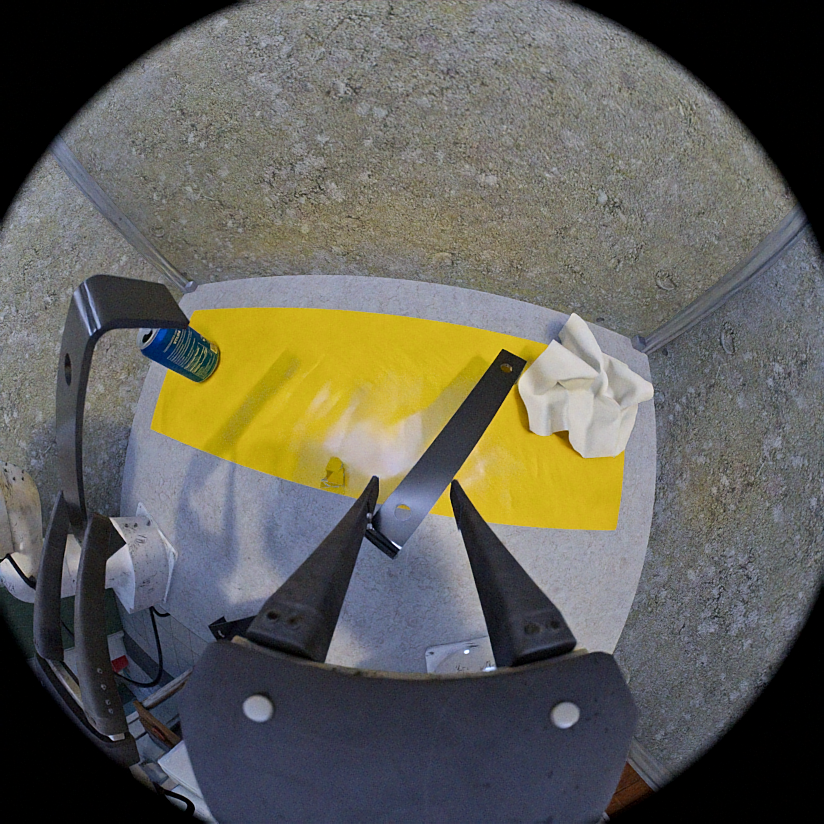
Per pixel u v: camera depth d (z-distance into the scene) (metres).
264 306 0.320
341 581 0.072
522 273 0.257
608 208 0.131
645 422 0.259
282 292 0.324
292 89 0.069
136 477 0.267
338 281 0.322
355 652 0.212
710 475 0.144
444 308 0.304
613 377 0.249
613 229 0.149
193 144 0.091
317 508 0.254
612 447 0.220
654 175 0.072
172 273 0.293
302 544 0.245
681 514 0.177
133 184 0.097
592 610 0.207
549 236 0.193
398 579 0.234
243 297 0.329
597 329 0.293
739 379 0.109
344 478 0.252
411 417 0.272
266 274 0.330
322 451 0.267
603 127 0.061
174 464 0.270
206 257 0.278
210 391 0.292
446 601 0.226
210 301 0.335
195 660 0.762
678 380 0.215
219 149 0.110
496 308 0.302
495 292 0.304
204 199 0.170
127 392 0.271
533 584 0.062
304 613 0.050
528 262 0.237
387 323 0.300
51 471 0.112
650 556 0.206
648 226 0.122
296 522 0.251
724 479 0.122
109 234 0.133
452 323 0.298
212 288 0.343
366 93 0.082
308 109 0.092
